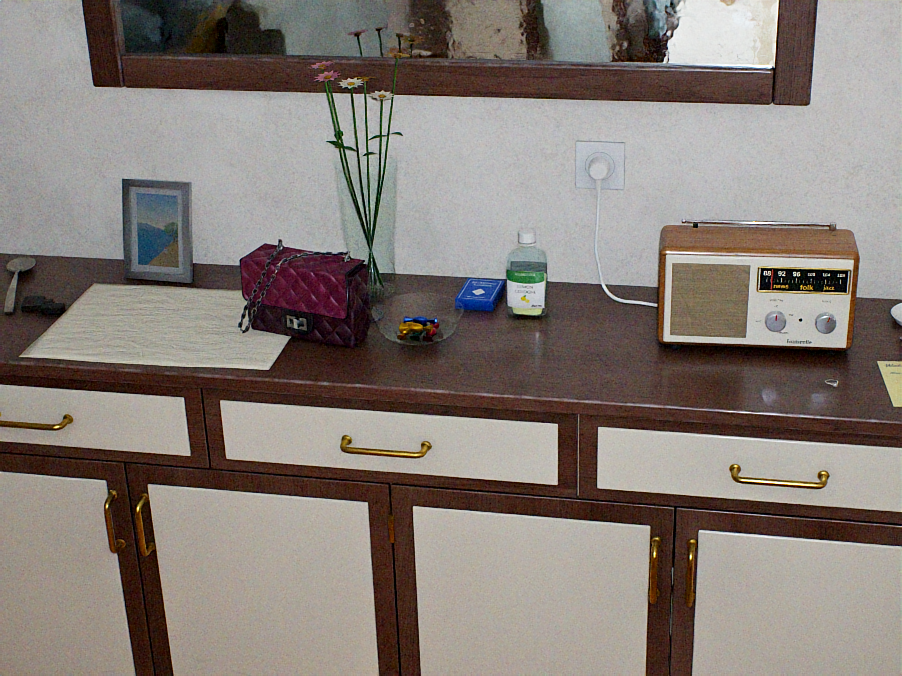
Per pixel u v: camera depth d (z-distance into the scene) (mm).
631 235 2547
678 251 2244
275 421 2318
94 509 2466
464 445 2265
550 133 2499
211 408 2337
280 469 2359
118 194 2719
